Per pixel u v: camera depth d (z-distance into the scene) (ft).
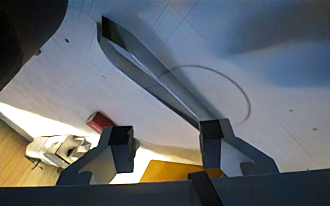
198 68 0.535
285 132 0.567
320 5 0.335
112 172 0.411
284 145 0.604
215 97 0.582
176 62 0.551
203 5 0.417
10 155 1.916
